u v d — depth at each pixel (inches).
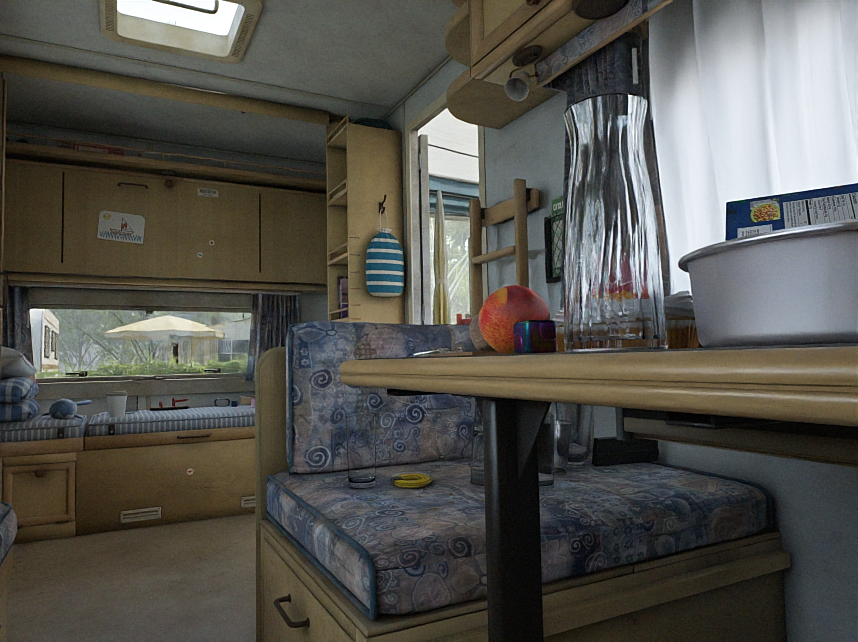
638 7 53.75
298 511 45.81
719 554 45.56
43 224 116.25
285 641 47.64
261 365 57.14
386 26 89.45
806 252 13.55
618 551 41.10
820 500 46.42
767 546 48.16
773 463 49.76
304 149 140.35
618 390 13.59
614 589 40.65
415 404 59.18
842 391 9.46
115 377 126.05
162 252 125.65
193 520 106.49
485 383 18.47
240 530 99.74
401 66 101.70
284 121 123.86
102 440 100.72
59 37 90.66
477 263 83.77
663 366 12.46
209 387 134.00
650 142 57.20
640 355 13.24
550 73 64.60
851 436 26.33
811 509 47.02
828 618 45.83
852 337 13.13
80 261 118.72
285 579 47.82
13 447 95.06
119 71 101.48
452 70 98.12
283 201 138.03
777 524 49.41
